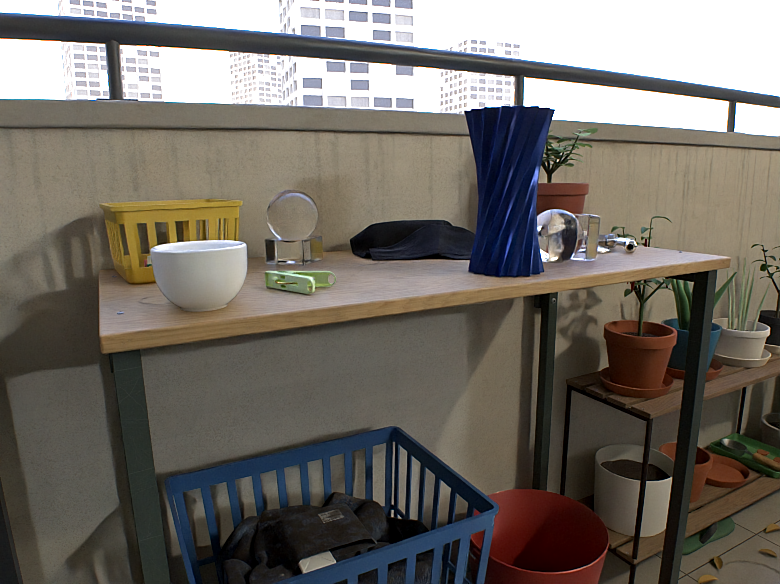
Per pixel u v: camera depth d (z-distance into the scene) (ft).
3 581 2.547
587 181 4.188
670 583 3.269
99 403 2.872
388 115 3.303
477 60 3.662
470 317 3.896
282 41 3.064
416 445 3.274
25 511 2.786
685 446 3.102
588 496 4.768
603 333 4.564
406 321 3.659
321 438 3.519
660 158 4.527
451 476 2.953
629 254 2.990
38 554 2.849
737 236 5.232
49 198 2.606
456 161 3.622
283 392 3.345
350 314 1.886
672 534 3.228
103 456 2.925
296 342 3.328
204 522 3.254
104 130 2.665
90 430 2.873
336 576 2.254
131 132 2.722
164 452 3.075
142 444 1.697
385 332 3.600
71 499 2.884
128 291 2.160
